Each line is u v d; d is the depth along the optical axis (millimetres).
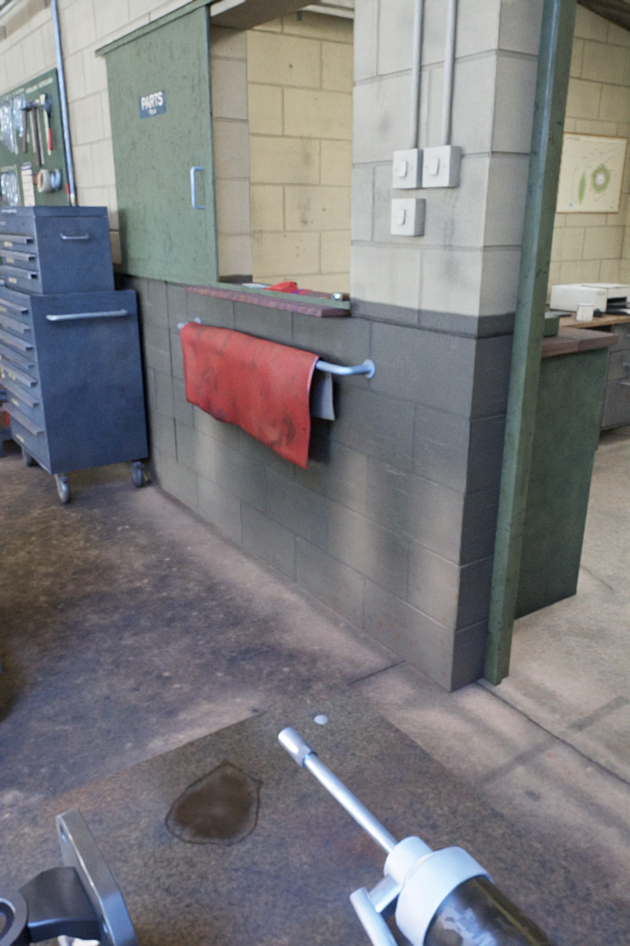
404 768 606
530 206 1723
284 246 3446
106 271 3314
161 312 3269
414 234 1825
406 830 545
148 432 3669
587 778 1779
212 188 2642
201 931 468
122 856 523
